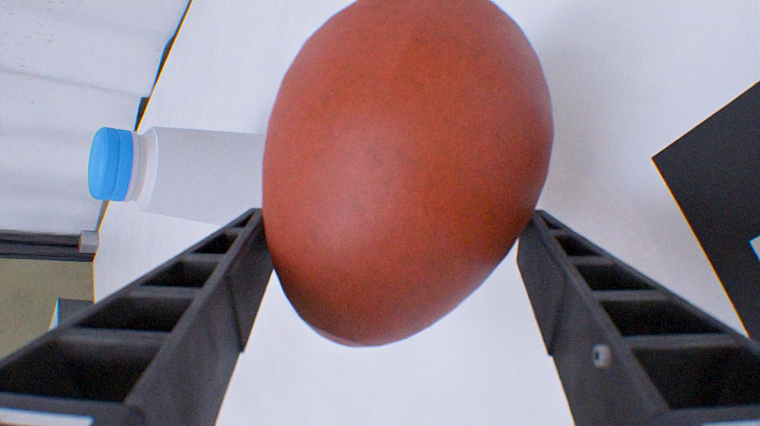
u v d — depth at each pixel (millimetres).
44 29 515
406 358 226
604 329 72
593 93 166
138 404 58
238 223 111
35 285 1399
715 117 135
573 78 172
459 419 199
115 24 532
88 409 57
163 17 539
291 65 102
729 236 130
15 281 1371
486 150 87
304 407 288
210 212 289
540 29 184
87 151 695
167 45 1052
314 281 94
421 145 84
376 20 91
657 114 148
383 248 88
